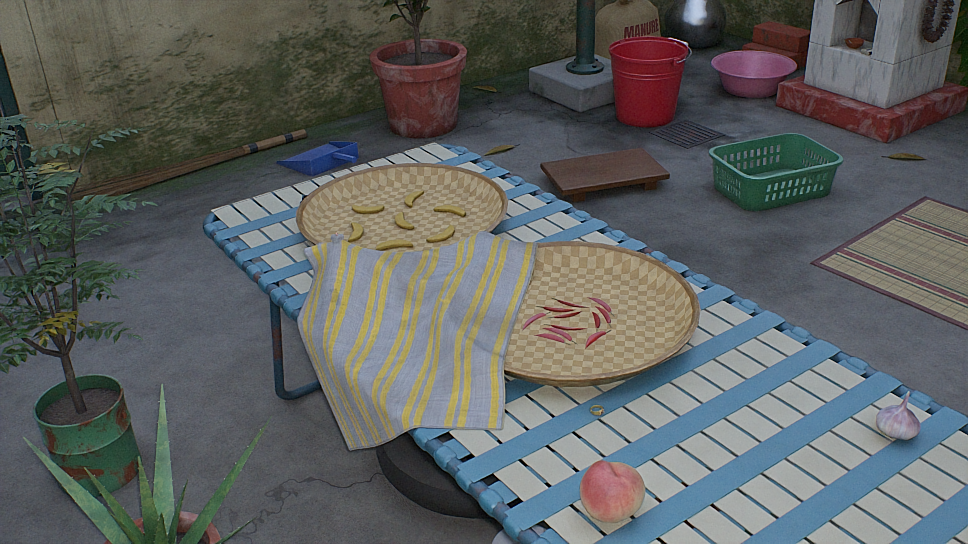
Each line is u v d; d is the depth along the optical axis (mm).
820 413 1416
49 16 2929
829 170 2887
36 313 1804
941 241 2672
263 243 1947
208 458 2003
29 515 1875
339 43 3543
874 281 2503
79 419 1881
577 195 2966
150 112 3232
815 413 1416
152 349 2362
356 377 1545
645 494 1287
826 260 2606
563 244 1804
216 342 2378
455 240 1913
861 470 1308
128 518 1516
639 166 3057
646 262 1744
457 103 3498
